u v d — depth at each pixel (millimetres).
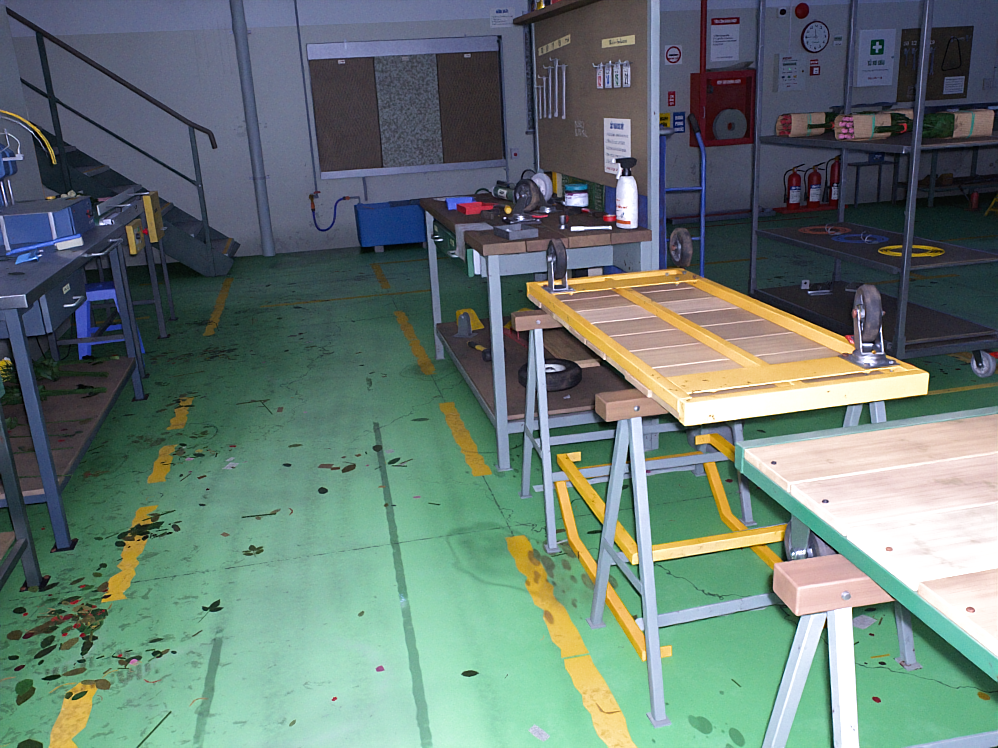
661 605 2430
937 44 9297
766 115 9145
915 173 3623
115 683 2227
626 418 1945
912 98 9412
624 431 2019
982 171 9858
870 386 1831
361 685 2167
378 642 2335
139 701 2154
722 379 1881
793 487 1373
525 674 2174
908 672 2105
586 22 3652
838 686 1219
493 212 3682
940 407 3733
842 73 9188
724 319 2468
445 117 8470
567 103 4029
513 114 8602
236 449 3702
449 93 8415
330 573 2689
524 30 8361
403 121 8399
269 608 2520
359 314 5910
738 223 8756
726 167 9214
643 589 1973
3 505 2856
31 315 2883
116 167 7996
